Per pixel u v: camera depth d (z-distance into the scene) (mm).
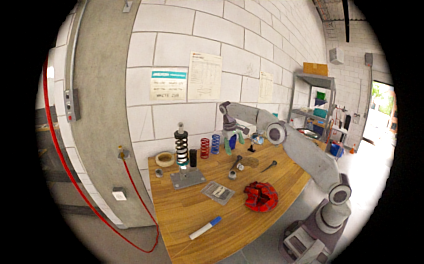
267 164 628
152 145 617
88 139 383
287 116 1356
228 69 737
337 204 141
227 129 519
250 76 851
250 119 400
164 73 549
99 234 345
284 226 341
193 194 408
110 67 383
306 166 249
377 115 1847
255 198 359
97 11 195
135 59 444
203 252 179
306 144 251
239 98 851
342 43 1812
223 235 241
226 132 519
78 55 234
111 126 464
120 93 456
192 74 629
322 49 2157
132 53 424
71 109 258
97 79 357
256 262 194
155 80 535
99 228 404
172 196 380
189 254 166
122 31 347
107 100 422
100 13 214
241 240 220
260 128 368
